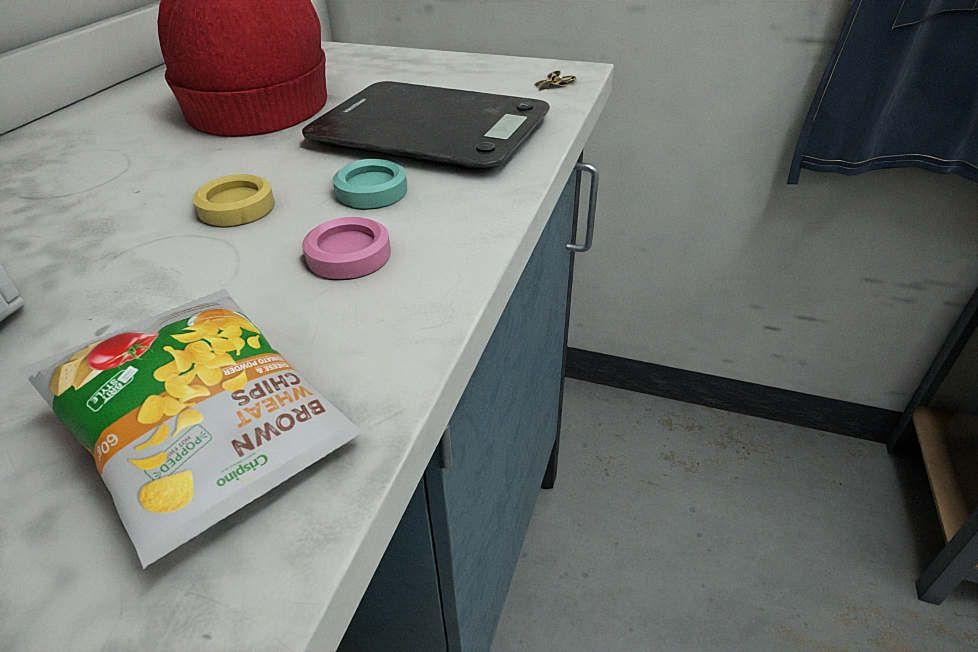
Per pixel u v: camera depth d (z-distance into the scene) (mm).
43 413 358
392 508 325
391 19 1214
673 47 1088
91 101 755
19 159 629
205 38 604
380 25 1228
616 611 1165
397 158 614
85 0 761
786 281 1291
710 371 1496
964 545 1050
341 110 667
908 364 1320
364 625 771
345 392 366
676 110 1151
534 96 739
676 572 1222
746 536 1279
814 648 1107
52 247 498
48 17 722
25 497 314
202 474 291
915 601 1169
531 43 1159
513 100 680
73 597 273
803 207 1187
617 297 1449
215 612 266
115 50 788
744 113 1117
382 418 350
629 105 1172
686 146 1186
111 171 603
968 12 886
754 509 1328
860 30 942
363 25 1239
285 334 408
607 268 1409
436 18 1186
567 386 1622
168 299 441
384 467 324
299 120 684
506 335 648
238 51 611
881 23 921
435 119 643
